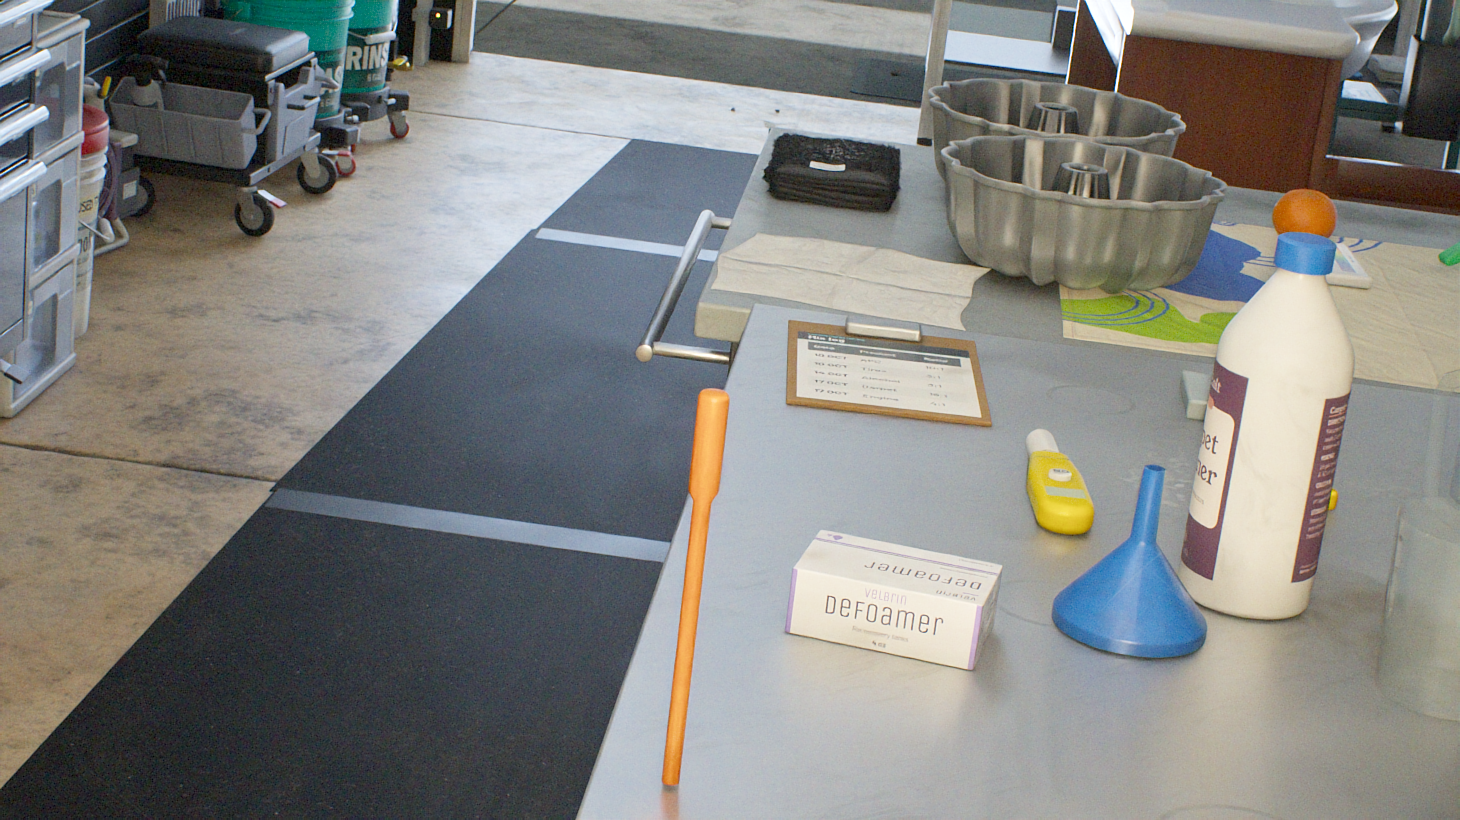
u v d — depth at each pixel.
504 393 4.749
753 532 1.663
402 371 4.805
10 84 4.034
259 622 3.670
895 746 1.386
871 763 1.363
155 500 4.075
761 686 1.440
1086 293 2.392
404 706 3.464
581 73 7.628
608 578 3.966
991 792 1.346
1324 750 1.441
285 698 3.447
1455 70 5.309
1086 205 2.313
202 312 5.026
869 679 1.465
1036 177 2.549
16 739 3.260
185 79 5.588
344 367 4.803
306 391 4.651
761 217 2.532
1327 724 1.475
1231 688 1.509
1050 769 1.380
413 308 5.205
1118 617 1.539
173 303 5.061
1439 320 2.439
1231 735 1.446
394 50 7.193
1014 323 2.272
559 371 4.908
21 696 3.375
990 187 2.350
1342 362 1.573
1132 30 4.169
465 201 6.060
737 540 1.647
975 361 2.064
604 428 4.626
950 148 2.454
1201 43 4.232
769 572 1.601
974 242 2.403
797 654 1.487
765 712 1.408
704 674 1.447
